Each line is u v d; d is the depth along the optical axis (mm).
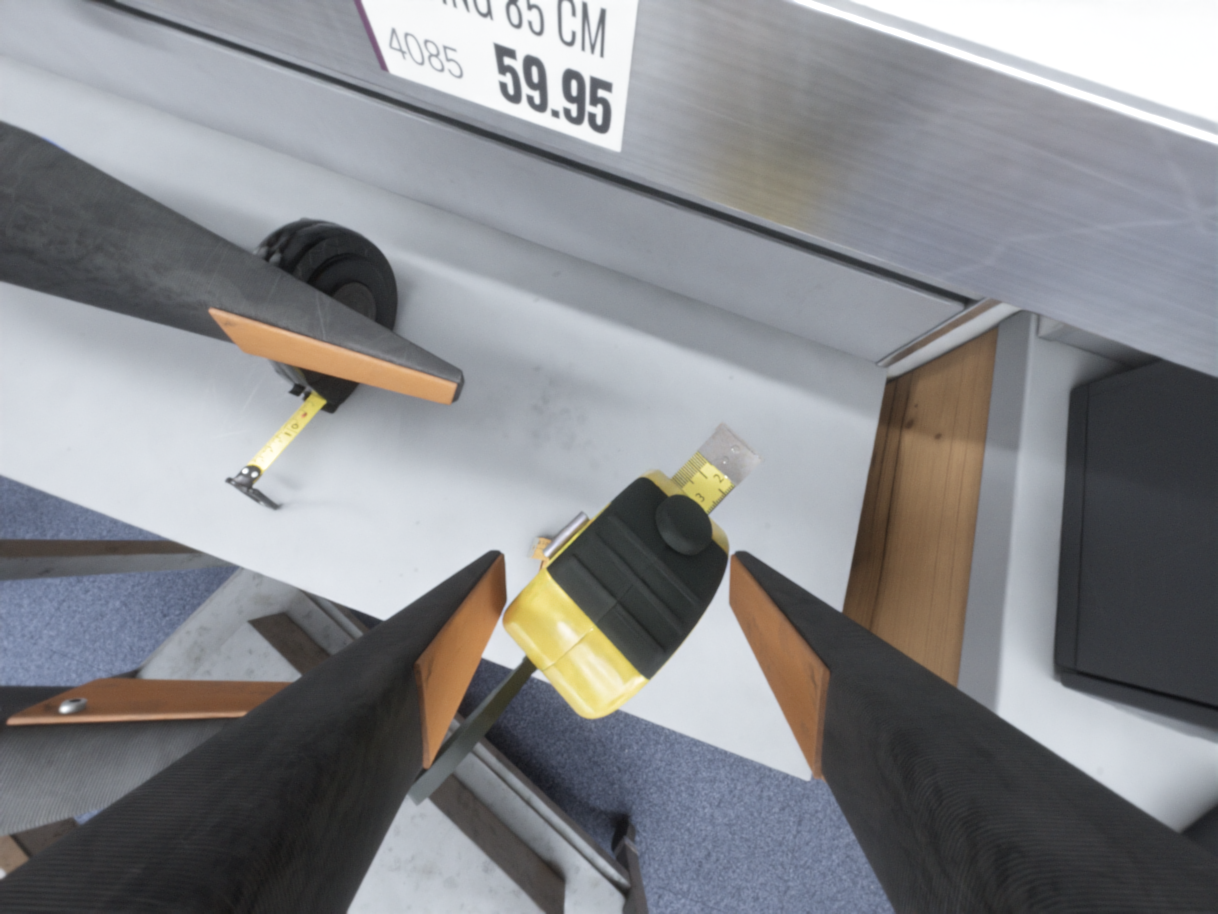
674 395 400
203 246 80
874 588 396
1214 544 215
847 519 381
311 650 814
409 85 91
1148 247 71
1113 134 59
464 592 87
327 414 374
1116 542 254
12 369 366
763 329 424
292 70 339
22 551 488
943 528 344
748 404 403
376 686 57
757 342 420
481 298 412
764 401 405
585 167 335
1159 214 66
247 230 414
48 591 1028
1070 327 305
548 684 1049
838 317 381
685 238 356
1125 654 233
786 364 416
